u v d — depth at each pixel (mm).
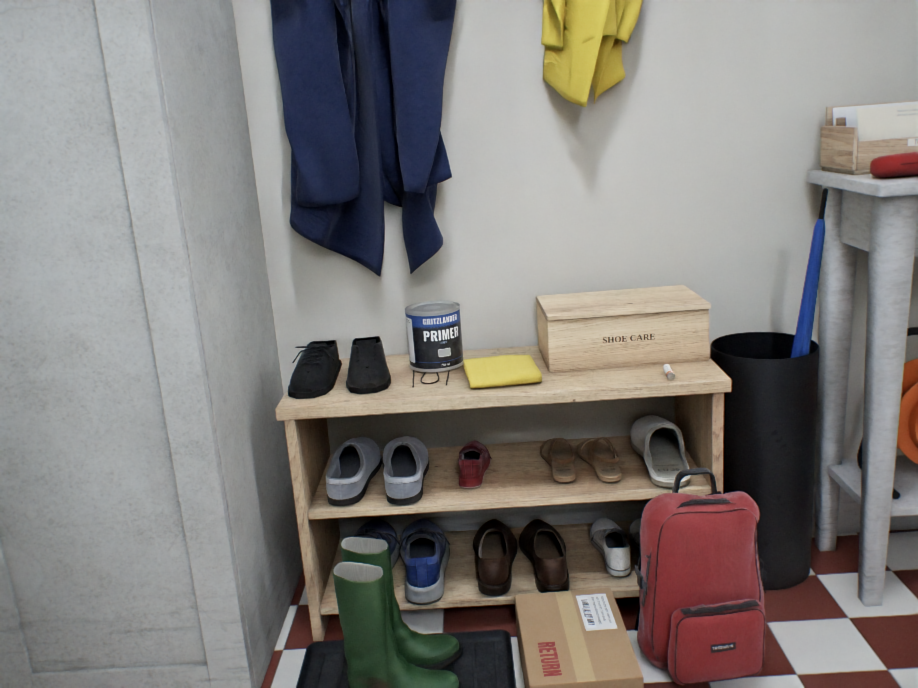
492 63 1651
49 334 1310
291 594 1780
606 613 1503
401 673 1426
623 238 1737
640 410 1833
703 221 1726
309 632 1668
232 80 1589
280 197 1722
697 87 1659
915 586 1671
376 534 1701
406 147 1526
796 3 1617
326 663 1562
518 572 1694
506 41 1640
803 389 1593
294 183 1662
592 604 1533
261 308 1690
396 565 1754
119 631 1445
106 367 1323
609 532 1690
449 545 1819
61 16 1190
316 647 1597
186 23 1344
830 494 1784
